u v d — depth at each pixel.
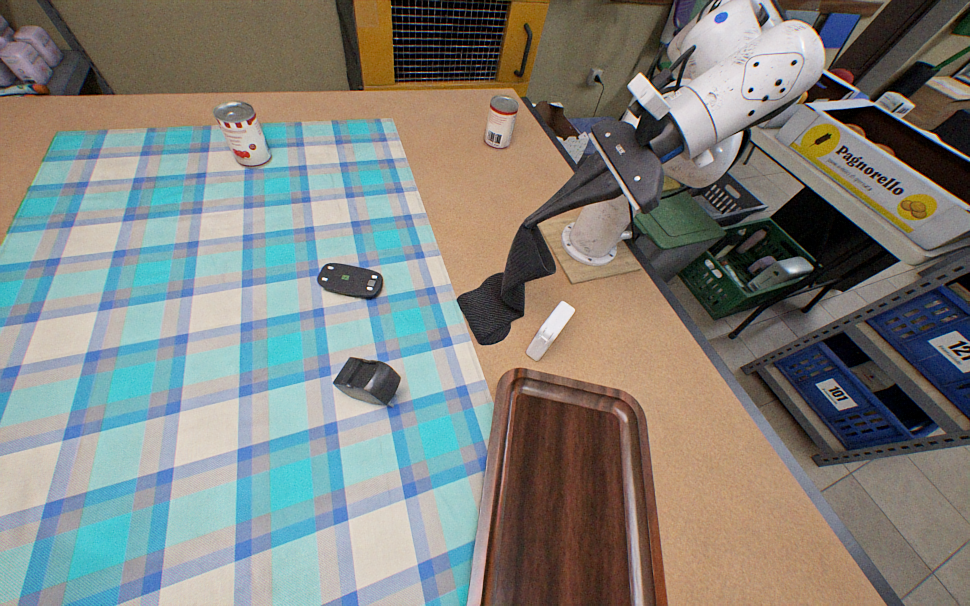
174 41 1.433
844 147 1.152
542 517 0.455
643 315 0.693
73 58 1.285
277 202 0.721
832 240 1.795
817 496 0.543
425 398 0.538
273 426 0.485
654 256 1.433
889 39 3.239
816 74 0.335
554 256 0.749
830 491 1.335
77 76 1.256
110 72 1.443
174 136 0.788
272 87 1.684
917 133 1.248
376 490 0.460
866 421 1.264
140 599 0.373
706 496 0.517
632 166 0.406
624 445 0.521
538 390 0.549
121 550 0.393
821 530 0.513
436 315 0.624
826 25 2.494
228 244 0.645
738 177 2.541
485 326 0.610
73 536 0.394
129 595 0.374
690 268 1.808
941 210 0.996
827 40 2.587
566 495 0.474
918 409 1.323
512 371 0.543
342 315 0.597
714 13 0.394
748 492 0.529
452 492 0.472
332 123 0.901
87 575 0.378
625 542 0.453
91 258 0.589
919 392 1.078
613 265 0.747
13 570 0.372
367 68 1.213
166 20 1.376
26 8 1.232
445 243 0.725
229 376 0.514
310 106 0.931
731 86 0.349
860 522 1.286
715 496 0.519
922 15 3.095
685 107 0.367
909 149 1.274
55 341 0.507
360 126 0.911
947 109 3.307
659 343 0.660
